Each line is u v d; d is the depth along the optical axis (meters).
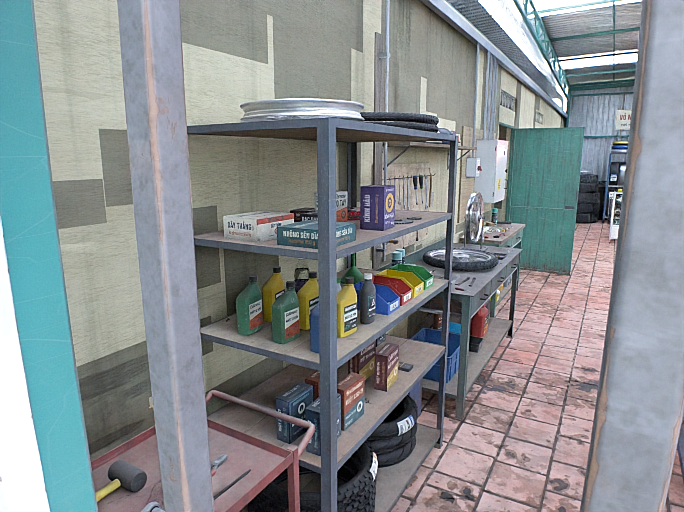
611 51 9.522
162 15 0.113
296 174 2.271
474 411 3.069
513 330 4.518
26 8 0.217
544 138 6.475
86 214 1.379
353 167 2.669
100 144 1.393
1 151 0.216
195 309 0.134
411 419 2.377
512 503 2.231
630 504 0.074
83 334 1.410
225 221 1.641
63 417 0.256
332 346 1.452
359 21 2.632
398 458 2.356
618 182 11.690
